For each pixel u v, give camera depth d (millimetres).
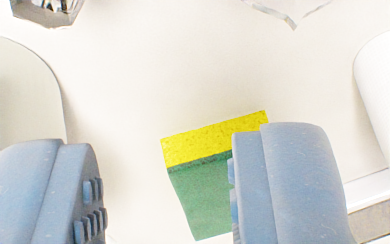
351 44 439
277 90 458
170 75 431
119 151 474
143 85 434
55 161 99
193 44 417
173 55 420
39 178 95
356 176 544
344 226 84
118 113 447
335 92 469
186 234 561
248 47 426
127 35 403
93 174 106
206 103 455
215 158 457
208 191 478
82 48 404
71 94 428
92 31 396
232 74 440
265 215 86
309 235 81
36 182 94
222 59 429
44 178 95
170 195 519
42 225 87
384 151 421
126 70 422
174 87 440
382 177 537
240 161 96
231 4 400
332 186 90
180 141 467
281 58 438
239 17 408
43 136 365
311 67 448
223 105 459
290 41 428
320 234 81
